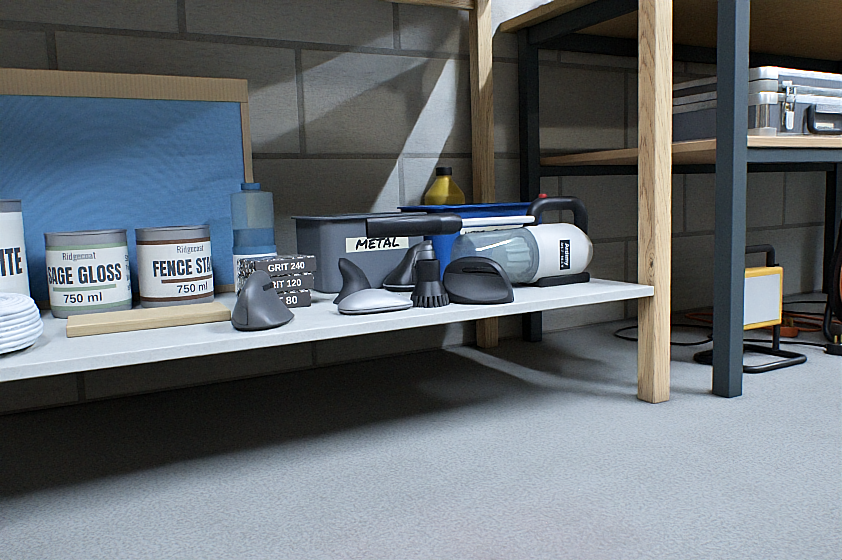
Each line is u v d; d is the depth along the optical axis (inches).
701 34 66.04
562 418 42.13
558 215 67.70
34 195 41.57
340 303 36.74
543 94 65.56
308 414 44.63
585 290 42.50
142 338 31.86
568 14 56.10
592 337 65.21
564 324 69.21
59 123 41.86
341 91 56.08
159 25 49.26
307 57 54.51
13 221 35.94
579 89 67.56
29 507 31.98
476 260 38.69
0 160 40.58
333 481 33.85
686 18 59.62
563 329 69.27
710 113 51.34
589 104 68.31
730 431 38.86
